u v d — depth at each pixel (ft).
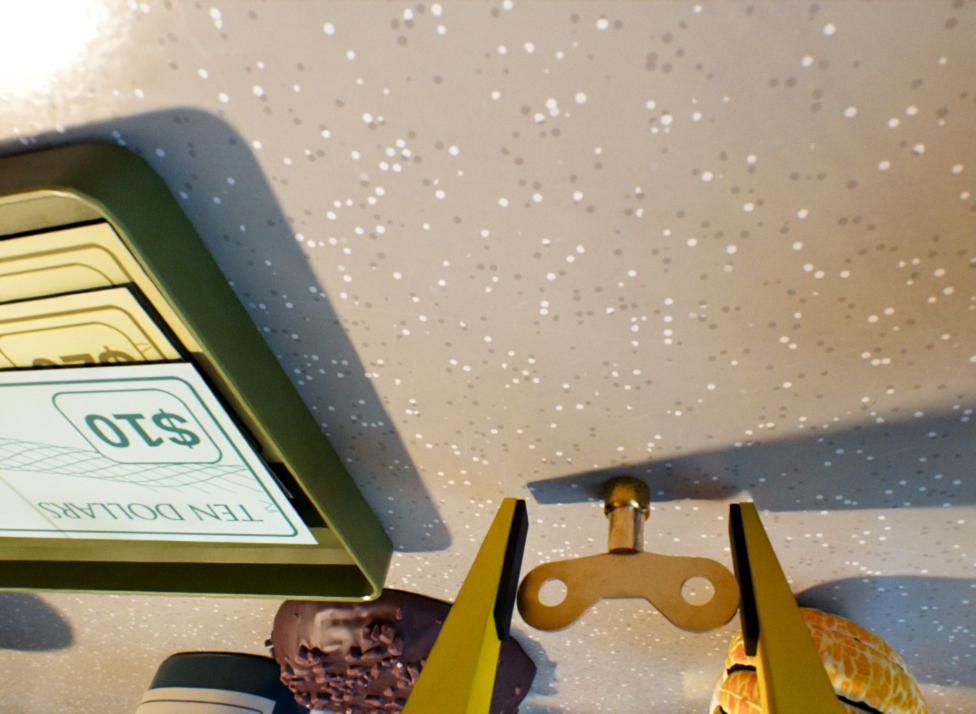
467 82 0.324
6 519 0.661
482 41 0.310
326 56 0.326
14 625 0.952
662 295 0.394
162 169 0.384
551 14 0.298
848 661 0.513
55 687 1.136
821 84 0.302
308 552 0.649
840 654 0.518
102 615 0.877
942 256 0.351
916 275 0.361
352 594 0.615
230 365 0.421
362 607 0.699
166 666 0.922
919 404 0.424
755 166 0.332
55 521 0.649
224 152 0.371
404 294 0.423
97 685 1.093
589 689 0.812
